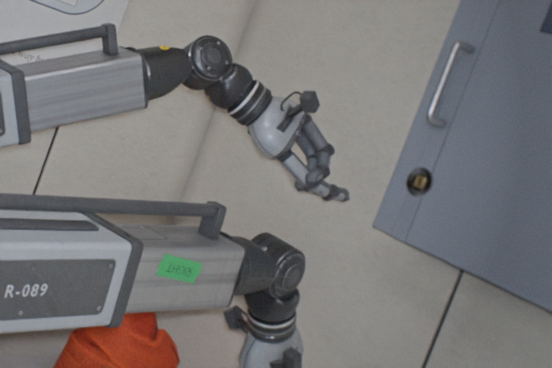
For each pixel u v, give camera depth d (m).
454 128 1.176
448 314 1.236
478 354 1.188
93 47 1.551
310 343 1.409
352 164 1.431
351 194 1.418
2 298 0.785
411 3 1.417
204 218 1.006
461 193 1.145
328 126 1.490
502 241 1.085
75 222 0.879
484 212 1.113
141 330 1.472
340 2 1.537
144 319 1.483
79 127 1.588
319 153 1.240
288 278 1.072
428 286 1.271
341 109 1.477
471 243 1.117
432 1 1.386
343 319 1.371
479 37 1.180
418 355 1.257
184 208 0.960
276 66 1.621
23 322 0.811
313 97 1.173
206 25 1.670
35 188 1.581
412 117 1.363
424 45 1.378
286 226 1.508
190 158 1.727
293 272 1.074
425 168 1.195
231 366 1.528
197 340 1.608
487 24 1.175
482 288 1.207
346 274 1.387
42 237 0.816
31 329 0.820
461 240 1.129
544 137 1.076
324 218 1.449
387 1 1.456
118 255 0.864
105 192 1.649
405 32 1.412
